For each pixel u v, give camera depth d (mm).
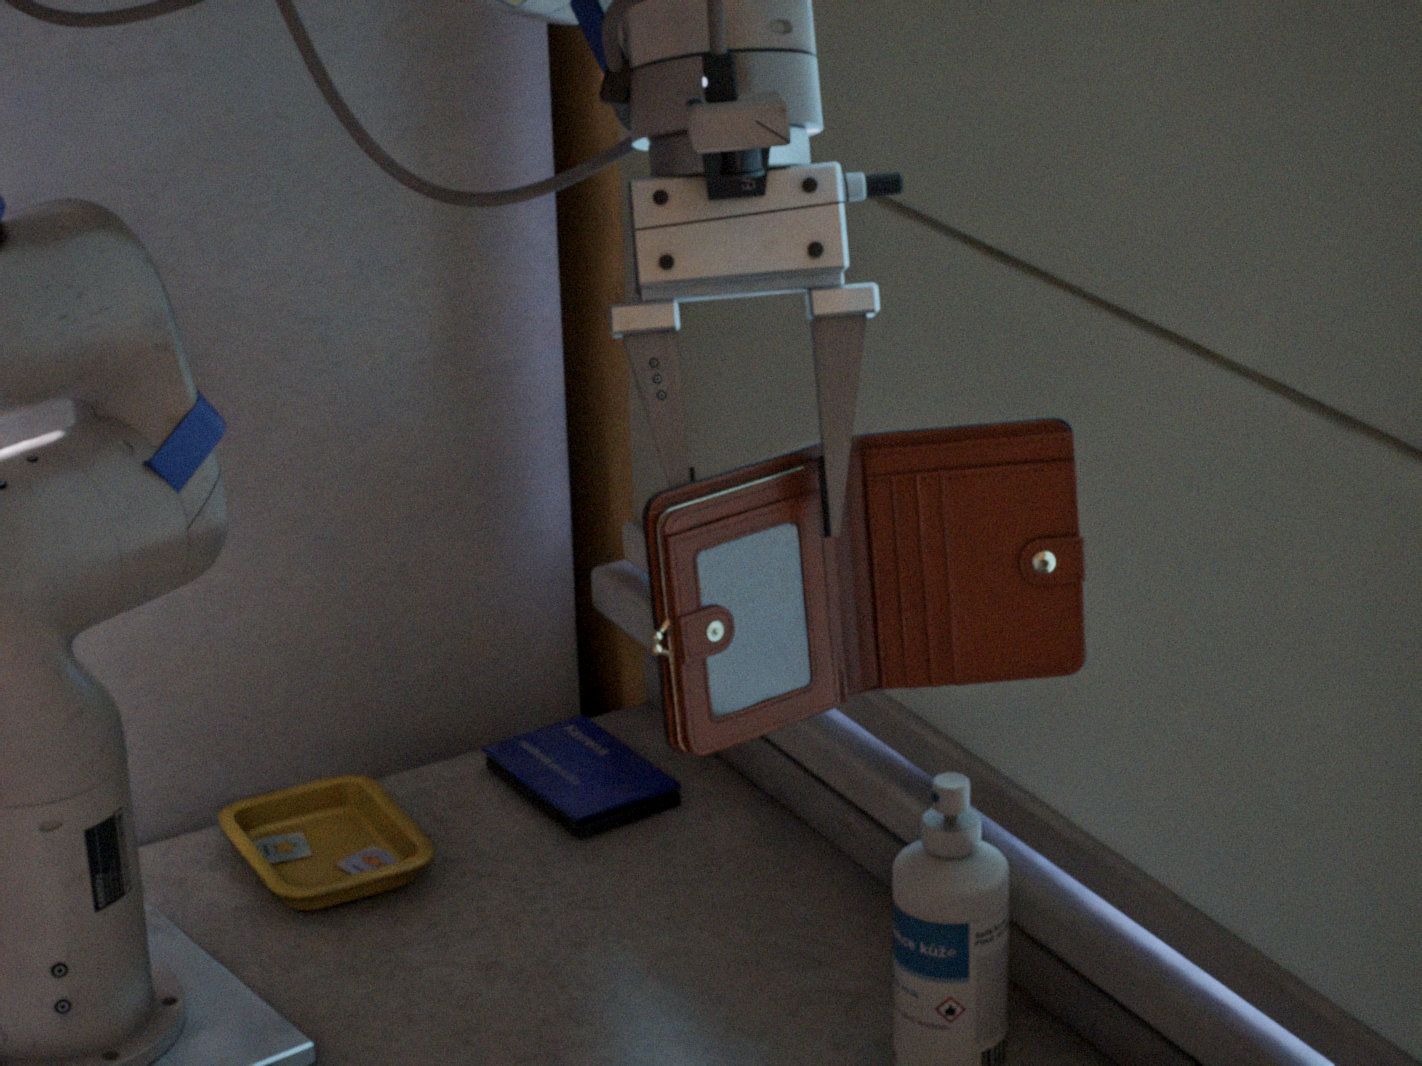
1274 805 1487
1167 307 1473
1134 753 1577
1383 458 1363
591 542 2100
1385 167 1322
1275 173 1384
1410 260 1322
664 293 1289
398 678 2012
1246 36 1380
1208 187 1427
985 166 1575
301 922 1817
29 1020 1643
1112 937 1603
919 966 1576
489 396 1976
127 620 1903
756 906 1820
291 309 1888
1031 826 1659
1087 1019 1679
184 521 1609
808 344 1761
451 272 1933
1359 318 1358
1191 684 1522
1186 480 1489
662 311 1286
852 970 1756
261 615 1947
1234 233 1418
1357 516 1387
